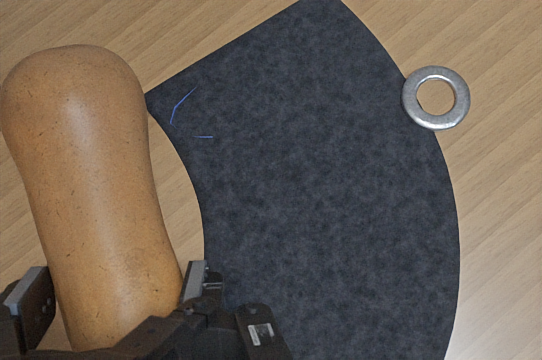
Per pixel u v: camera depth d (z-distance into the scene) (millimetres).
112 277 278
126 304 276
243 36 347
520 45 340
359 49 343
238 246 325
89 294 278
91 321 278
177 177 335
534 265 317
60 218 285
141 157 299
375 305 316
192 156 336
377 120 334
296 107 338
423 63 340
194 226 330
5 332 232
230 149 335
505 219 322
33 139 288
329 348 313
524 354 309
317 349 313
